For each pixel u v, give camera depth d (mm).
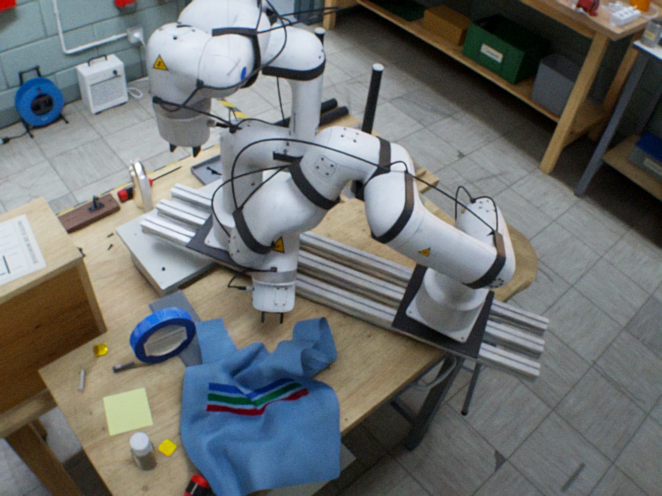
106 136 2831
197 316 1110
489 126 3307
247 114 3087
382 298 1185
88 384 980
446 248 823
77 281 988
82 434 916
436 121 3265
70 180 2586
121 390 982
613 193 3044
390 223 792
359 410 1021
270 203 872
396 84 3485
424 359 1111
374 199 809
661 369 2270
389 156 841
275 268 971
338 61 3590
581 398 2135
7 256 935
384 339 1131
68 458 1732
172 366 1030
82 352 1021
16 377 1016
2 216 995
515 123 3371
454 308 1062
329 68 3517
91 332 1098
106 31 2873
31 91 2634
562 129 2859
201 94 674
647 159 2859
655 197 3080
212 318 1113
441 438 1963
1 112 2722
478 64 3363
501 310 1177
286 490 1587
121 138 2833
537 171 3075
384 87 3443
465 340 1103
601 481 1905
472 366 2181
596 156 2774
